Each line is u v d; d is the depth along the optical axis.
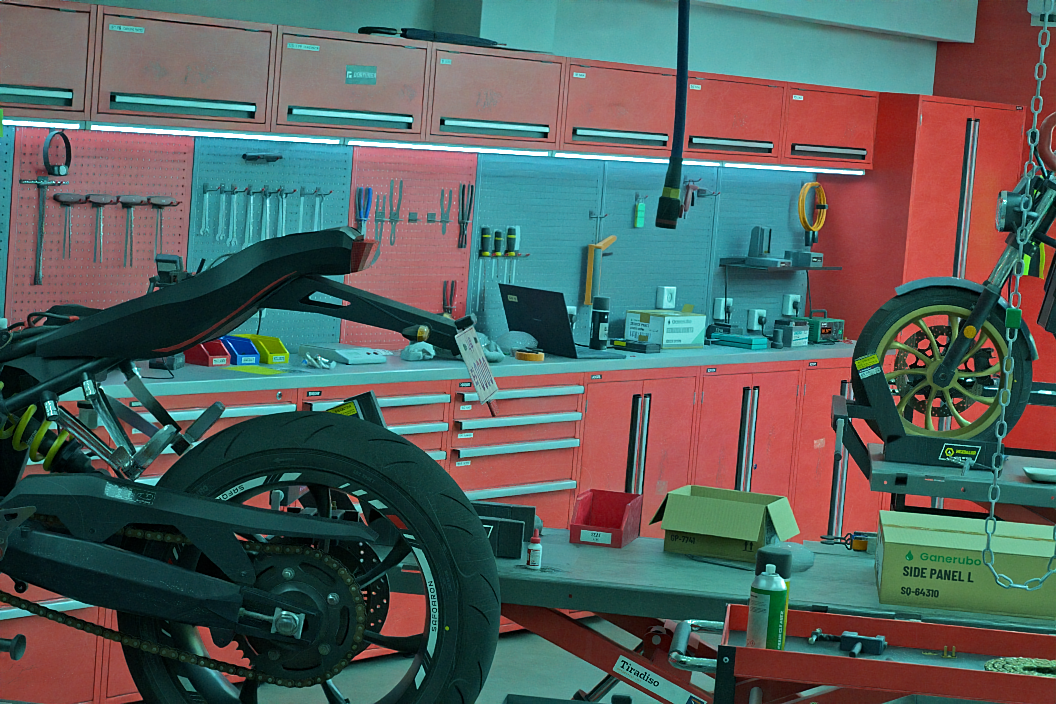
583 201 9.772
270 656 4.075
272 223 8.398
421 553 4.076
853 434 8.521
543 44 9.143
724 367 9.856
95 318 4.059
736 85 10.035
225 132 7.823
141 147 7.886
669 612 6.086
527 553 6.238
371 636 4.165
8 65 7.073
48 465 4.181
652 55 10.066
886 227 10.940
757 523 6.525
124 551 4.068
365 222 8.742
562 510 9.108
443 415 8.502
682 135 2.937
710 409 9.811
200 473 4.094
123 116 7.441
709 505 6.583
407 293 8.995
